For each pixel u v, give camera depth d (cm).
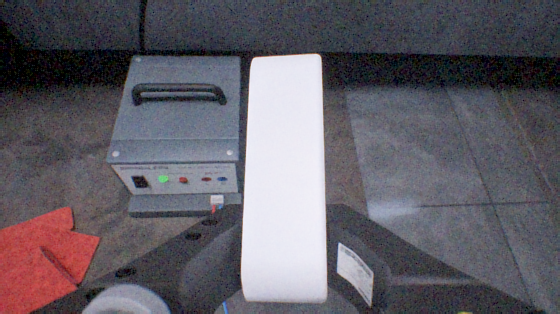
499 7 54.9
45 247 37.8
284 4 52.5
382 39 59.6
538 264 42.8
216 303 11.0
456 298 7.5
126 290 5.8
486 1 53.8
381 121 53.6
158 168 35.8
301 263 11.1
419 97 57.0
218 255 11.0
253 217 11.8
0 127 48.2
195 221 42.9
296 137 12.5
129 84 39.9
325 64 59.7
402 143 51.6
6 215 41.5
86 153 47.0
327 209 13.2
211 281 10.6
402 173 48.7
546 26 58.8
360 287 10.6
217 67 42.4
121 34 55.5
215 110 38.7
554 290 41.1
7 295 34.3
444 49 62.5
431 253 42.7
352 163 49.1
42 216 41.3
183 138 36.4
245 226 11.7
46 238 38.4
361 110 54.5
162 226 42.2
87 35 55.2
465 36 60.0
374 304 9.8
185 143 36.1
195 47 58.8
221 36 57.1
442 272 8.6
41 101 51.2
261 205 11.9
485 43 61.7
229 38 57.6
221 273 11.2
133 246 40.6
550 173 50.7
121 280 8.3
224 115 38.4
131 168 35.5
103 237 41.0
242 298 38.4
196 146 36.0
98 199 43.5
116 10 51.6
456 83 59.5
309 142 12.3
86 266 38.6
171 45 58.1
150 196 41.5
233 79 41.5
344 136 51.6
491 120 55.4
